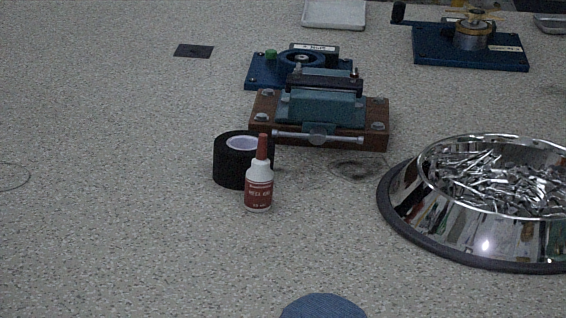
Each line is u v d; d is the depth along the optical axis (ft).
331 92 2.796
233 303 2.308
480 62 3.724
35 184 2.767
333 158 3.008
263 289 2.365
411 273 2.461
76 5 4.166
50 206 2.663
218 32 3.959
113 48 3.740
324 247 2.549
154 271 2.409
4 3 4.140
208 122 3.193
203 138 3.085
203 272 2.417
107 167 2.880
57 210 2.646
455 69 3.730
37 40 3.774
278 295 2.346
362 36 4.006
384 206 2.712
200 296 2.326
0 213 2.616
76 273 2.384
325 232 2.616
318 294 2.345
